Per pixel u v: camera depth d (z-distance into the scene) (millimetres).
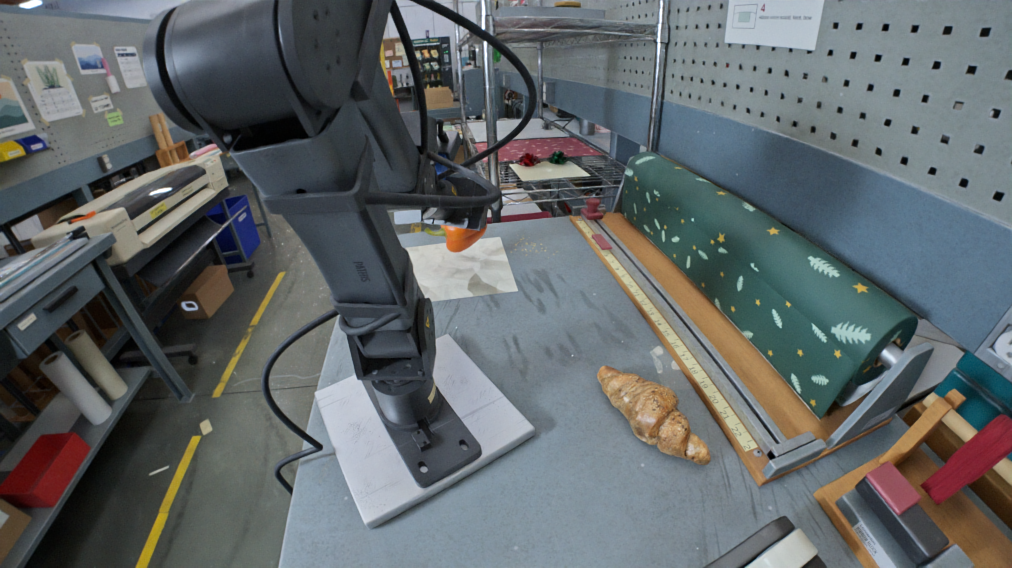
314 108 149
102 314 1744
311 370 1710
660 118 861
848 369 313
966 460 204
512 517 321
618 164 1109
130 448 1239
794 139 487
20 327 689
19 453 890
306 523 306
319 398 424
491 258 727
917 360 266
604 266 692
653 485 339
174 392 1461
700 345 466
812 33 400
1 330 642
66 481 830
